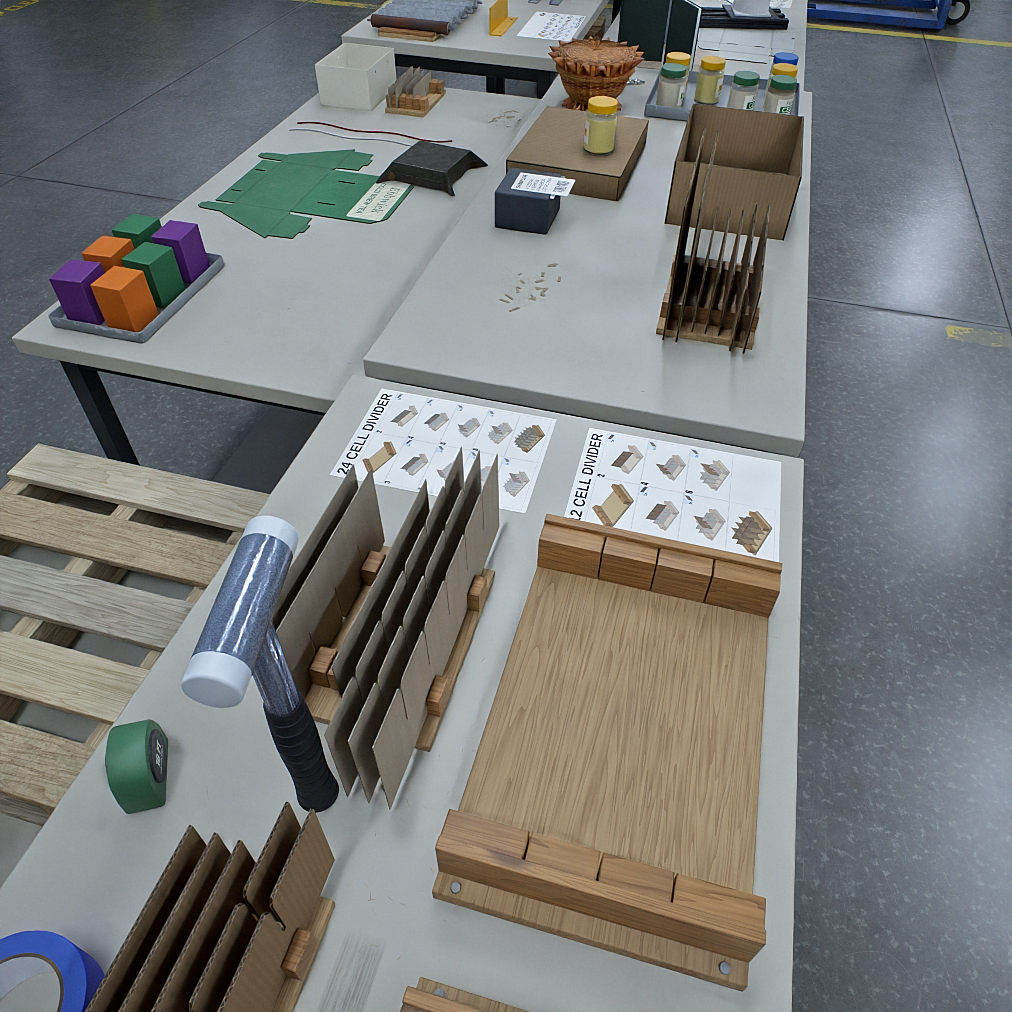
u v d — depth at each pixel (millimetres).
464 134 2153
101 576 1377
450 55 2370
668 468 1101
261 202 1846
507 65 2347
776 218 1537
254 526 571
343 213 1815
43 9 5555
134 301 1438
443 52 2369
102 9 5581
